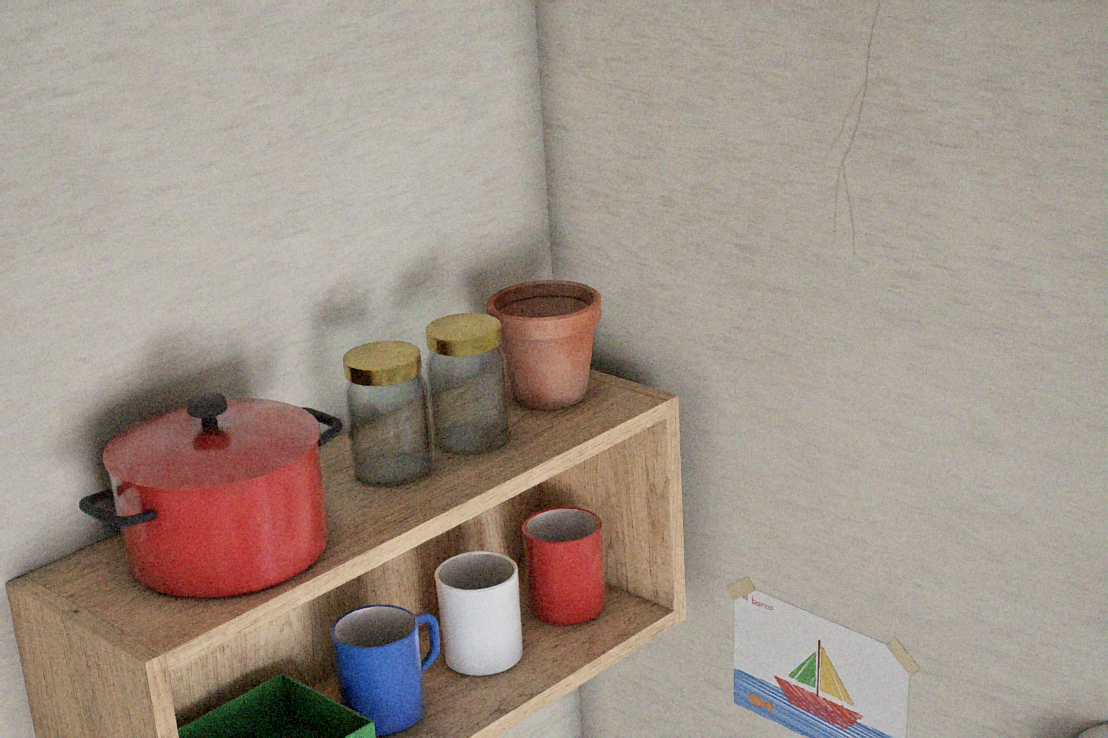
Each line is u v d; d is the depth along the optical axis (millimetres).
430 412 1797
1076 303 1500
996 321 1560
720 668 1946
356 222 1715
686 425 1861
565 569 1835
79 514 1569
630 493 1866
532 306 1820
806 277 1689
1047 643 1635
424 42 1723
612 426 1740
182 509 1448
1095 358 1504
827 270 1669
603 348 1909
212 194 1590
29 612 1515
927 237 1581
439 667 1807
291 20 1606
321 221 1685
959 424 1623
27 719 1581
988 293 1556
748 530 1849
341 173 1688
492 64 1793
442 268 1810
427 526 1587
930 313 1605
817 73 1604
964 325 1584
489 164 1822
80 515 1570
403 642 1674
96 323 1536
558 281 1818
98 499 1480
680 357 1836
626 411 1770
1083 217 1469
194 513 1449
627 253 1839
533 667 1796
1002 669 1680
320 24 1630
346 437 1755
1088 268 1482
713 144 1714
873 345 1660
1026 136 1481
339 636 1715
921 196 1571
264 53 1594
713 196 1735
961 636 1701
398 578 1844
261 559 1478
